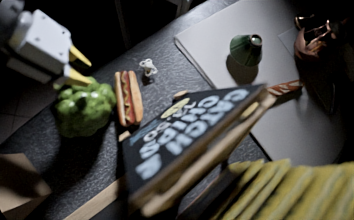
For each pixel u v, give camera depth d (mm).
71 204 407
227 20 601
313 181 176
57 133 440
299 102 573
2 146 405
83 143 446
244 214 208
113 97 436
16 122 1188
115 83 462
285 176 227
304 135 548
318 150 545
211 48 563
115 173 442
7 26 188
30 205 333
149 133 326
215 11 611
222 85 540
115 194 406
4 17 180
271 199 205
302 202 162
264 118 537
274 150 519
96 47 1423
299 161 524
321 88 605
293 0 692
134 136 377
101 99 374
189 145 188
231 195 267
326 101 595
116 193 407
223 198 294
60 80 280
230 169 429
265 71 578
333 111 565
